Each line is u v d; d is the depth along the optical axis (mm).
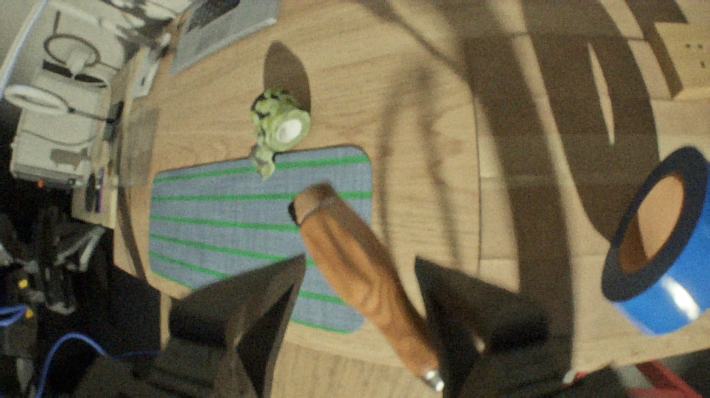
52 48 577
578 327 189
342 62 340
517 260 228
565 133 218
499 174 245
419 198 280
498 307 71
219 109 439
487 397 58
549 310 206
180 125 494
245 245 371
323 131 339
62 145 747
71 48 631
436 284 108
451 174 268
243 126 404
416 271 136
